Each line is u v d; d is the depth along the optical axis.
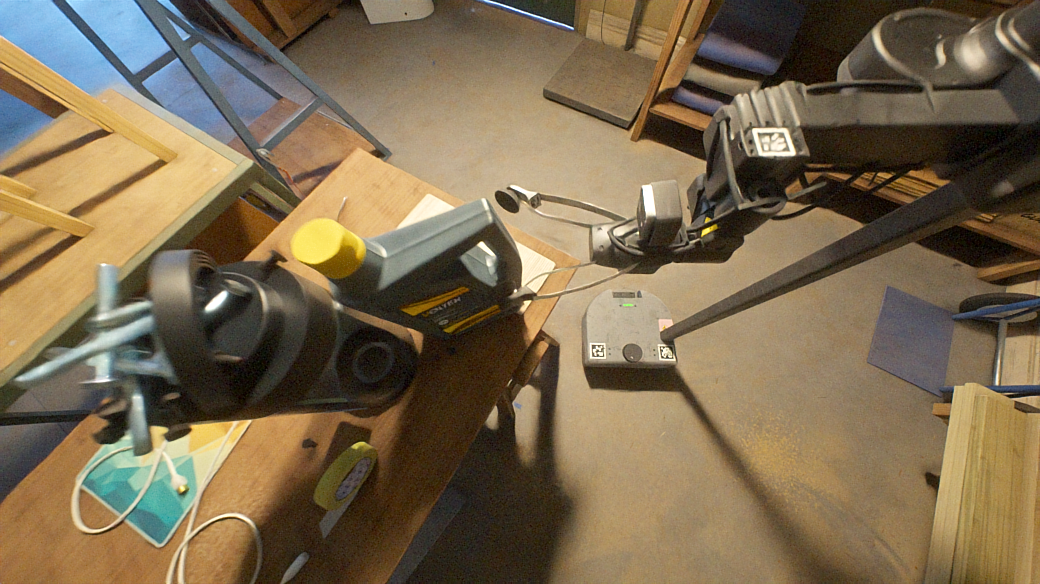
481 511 1.032
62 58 2.056
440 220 0.273
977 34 0.265
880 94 0.258
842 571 0.933
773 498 1.006
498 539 1.002
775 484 1.020
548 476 1.059
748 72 1.163
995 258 1.259
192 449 0.450
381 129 1.684
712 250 0.312
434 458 0.433
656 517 1.003
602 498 1.029
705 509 1.005
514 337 0.490
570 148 1.573
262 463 0.442
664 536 0.984
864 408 1.087
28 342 0.474
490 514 1.028
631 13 1.668
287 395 0.256
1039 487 0.635
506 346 0.485
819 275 0.465
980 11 1.098
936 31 0.287
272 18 1.915
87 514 0.429
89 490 0.437
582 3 1.754
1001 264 1.179
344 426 0.454
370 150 1.488
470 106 1.714
